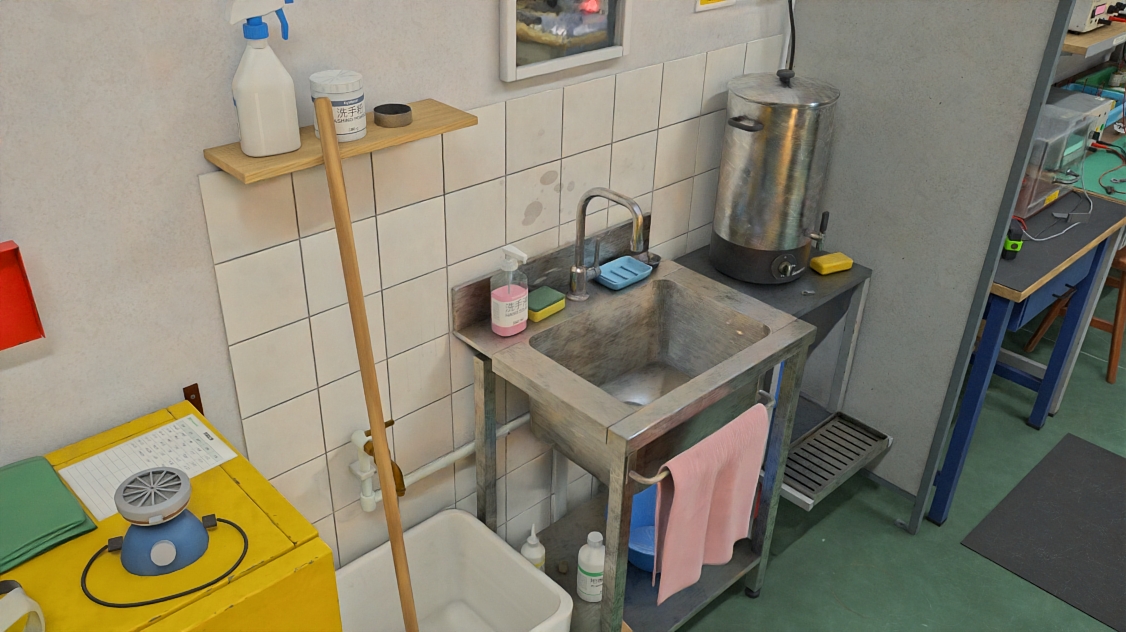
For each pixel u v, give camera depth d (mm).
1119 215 2610
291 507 1316
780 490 2207
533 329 1938
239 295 1547
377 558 1916
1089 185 2801
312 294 1650
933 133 2169
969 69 2060
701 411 1868
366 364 1532
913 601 2371
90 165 1306
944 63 2097
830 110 2091
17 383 1353
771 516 2230
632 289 2104
